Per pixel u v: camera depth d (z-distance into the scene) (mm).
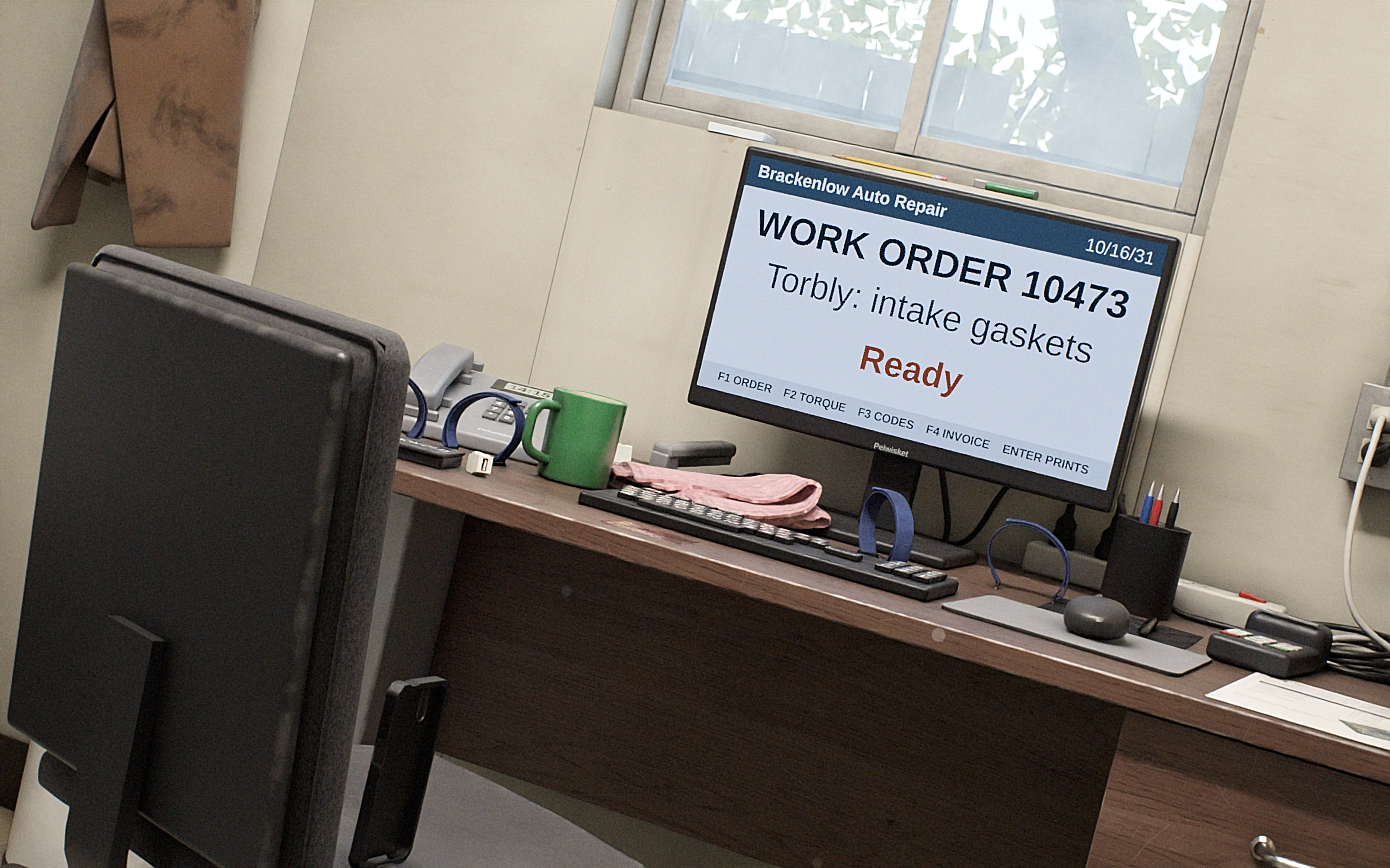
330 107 2945
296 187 2962
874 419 2455
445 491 2097
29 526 3110
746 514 2304
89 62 2903
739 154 2739
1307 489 2493
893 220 2449
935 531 2646
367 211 2923
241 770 1566
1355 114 2478
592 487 2315
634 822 2780
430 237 2890
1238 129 2524
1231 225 2526
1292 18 2504
